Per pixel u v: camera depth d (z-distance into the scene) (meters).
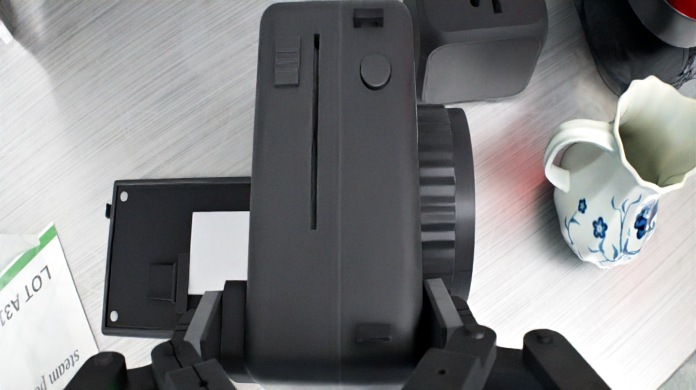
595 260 0.266
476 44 0.271
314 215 0.187
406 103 0.188
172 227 0.300
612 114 0.315
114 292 0.291
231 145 0.317
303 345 0.168
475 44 0.270
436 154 0.215
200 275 0.291
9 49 0.342
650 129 0.242
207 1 0.342
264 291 0.172
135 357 0.287
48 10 0.348
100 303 0.295
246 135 0.318
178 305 0.286
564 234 0.274
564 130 0.230
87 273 0.300
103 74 0.332
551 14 0.334
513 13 0.268
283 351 0.167
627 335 0.283
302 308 0.171
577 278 0.292
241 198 0.303
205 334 0.158
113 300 0.290
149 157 0.316
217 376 0.124
